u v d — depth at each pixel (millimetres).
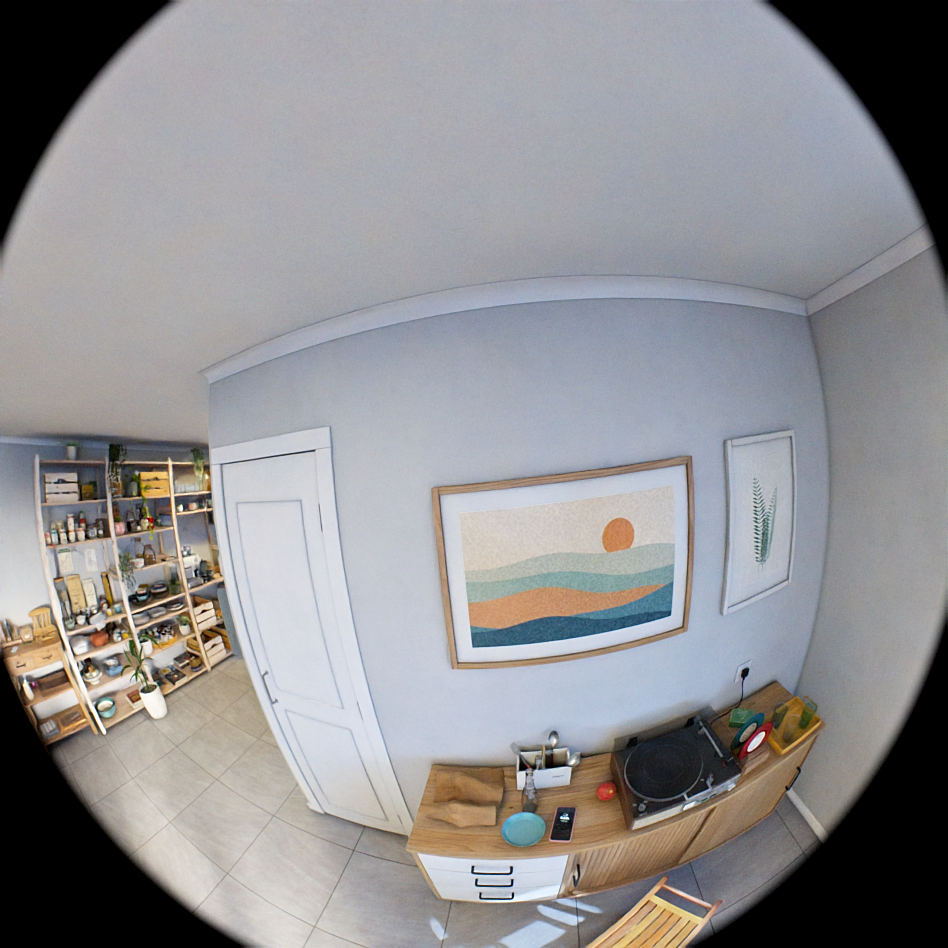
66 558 959
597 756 844
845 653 437
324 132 323
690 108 246
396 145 391
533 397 951
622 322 919
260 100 213
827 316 646
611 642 879
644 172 437
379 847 843
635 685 867
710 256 681
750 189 367
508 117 351
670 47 147
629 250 732
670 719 832
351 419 1024
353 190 476
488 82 281
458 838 560
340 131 331
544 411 945
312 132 314
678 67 177
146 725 990
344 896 451
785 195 321
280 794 1056
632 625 872
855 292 431
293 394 1060
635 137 354
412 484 990
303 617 1038
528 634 917
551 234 689
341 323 1018
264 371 1085
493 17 167
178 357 890
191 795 662
